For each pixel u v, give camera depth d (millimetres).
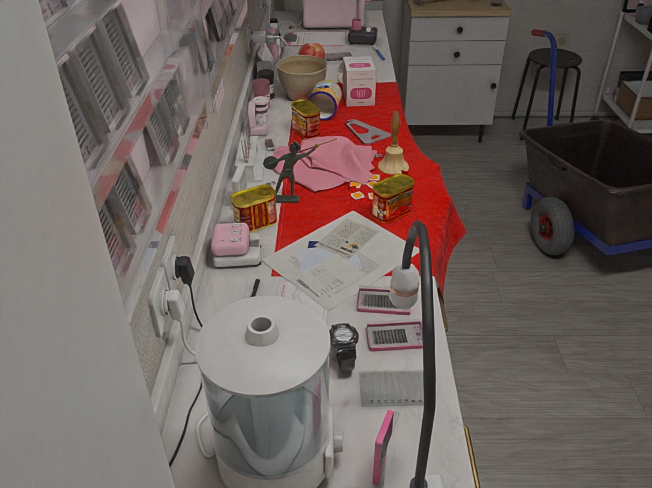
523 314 2482
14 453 226
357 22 2378
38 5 294
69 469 283
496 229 2945
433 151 3559
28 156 265
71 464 286
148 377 971
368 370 1092
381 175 1618
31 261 259
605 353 2309
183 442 979
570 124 2945
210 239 1373
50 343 273
